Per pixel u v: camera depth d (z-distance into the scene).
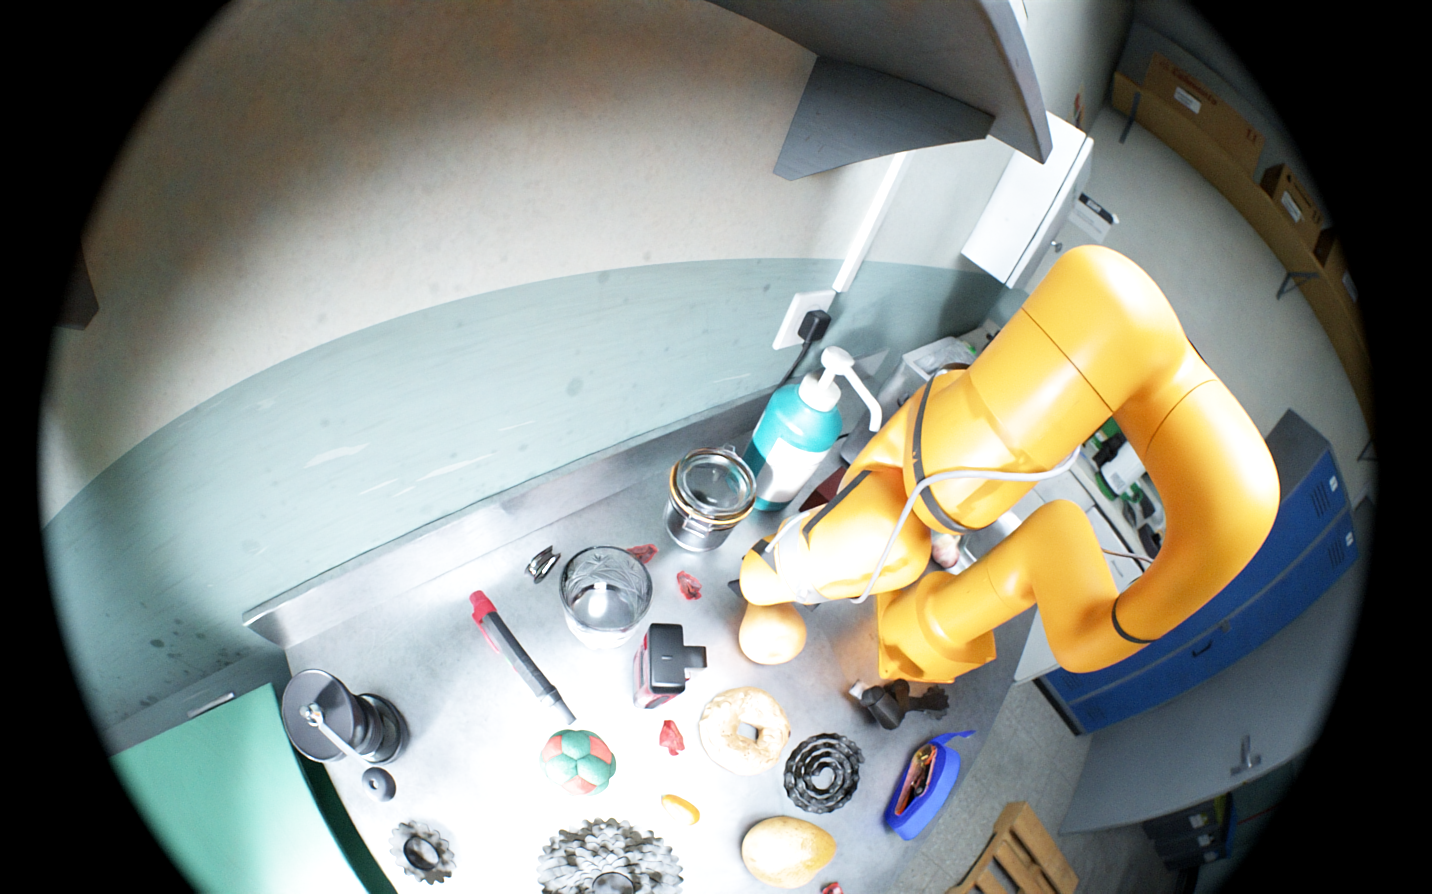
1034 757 1.145
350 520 0.253
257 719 0.168
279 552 0.205
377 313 0.177
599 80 0.157
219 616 0.164
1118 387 0.126
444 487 0.315
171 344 0.071
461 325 0.227
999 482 0.183
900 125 0.197
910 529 0.253
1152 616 0.132
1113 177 0.782
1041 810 0.953
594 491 0.467
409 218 0.153
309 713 0.145
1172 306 0.808
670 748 0.322
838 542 0.274
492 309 0.236
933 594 0.427
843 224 0.411
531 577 0.404
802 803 0.307
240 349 0.114
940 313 0.968
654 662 0.277
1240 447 0.076
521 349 0.278
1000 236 0.638
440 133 0.129
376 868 0.161
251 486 0.160
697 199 0.274
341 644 0.278
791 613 0.392
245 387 0.128
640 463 0.492
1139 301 0.103
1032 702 1.345
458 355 0.242
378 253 0.153
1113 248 0.935
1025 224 0.583
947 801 0.325
